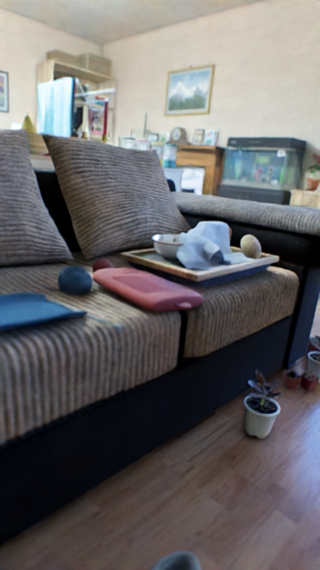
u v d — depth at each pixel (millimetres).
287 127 3215
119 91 4602
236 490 925
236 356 1150
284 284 1230
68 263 1266
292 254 1352
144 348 794
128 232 1300
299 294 1390
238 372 1193
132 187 1374
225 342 1029
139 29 4072
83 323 729
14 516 683
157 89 4170
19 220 1029
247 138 3156
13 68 4028
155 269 1100
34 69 4190
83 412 741
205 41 3636
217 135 3725
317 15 2883
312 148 3097
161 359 840
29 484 688
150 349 807
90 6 3574
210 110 3732
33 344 629
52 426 692
